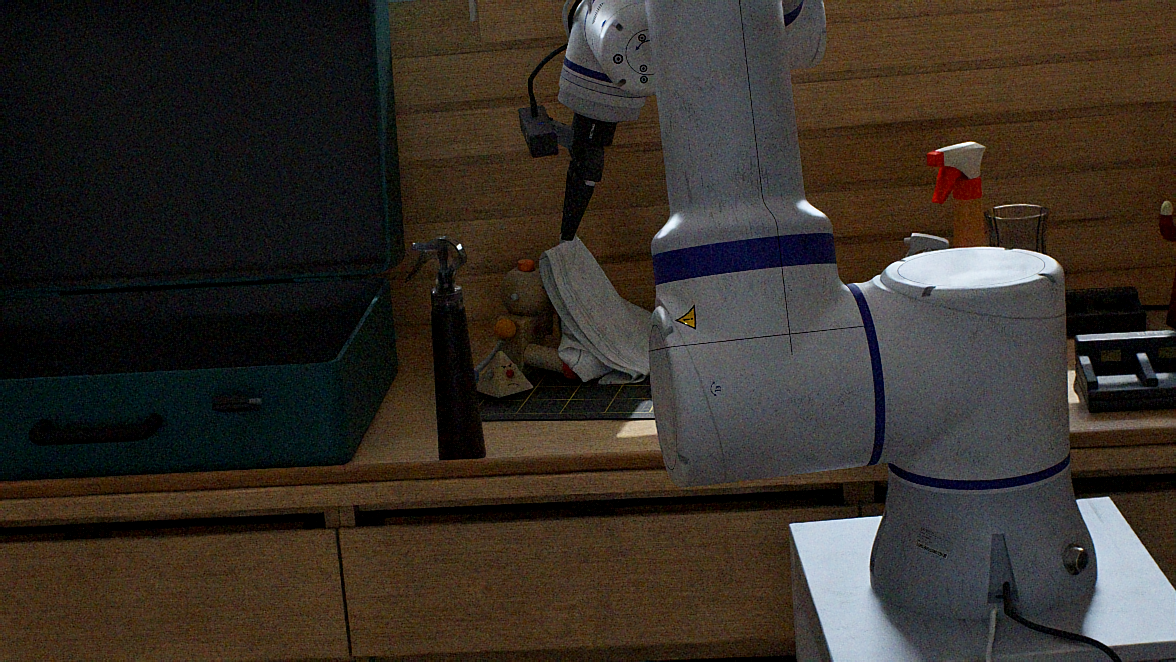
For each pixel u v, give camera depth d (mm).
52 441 2610
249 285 2971
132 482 2613
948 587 2150
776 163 2126
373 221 3055
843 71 3111
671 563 2593
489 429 2735
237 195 3068
